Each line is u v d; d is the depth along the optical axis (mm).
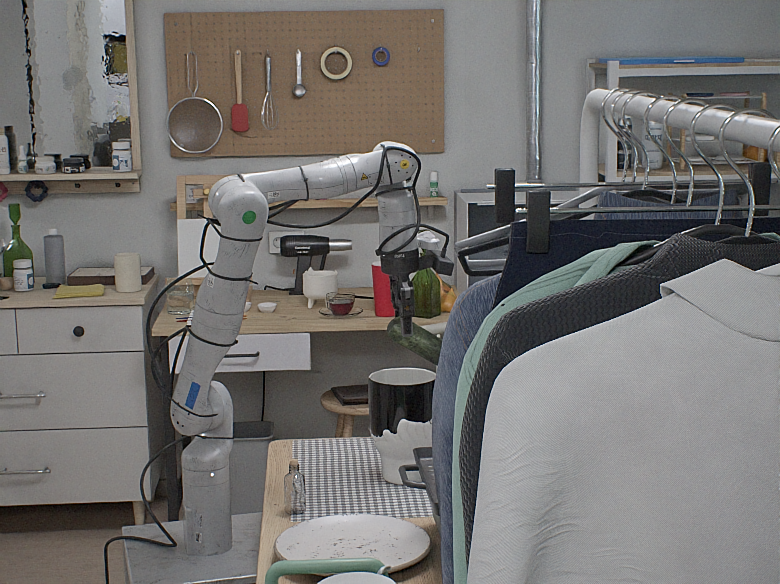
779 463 1008
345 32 4402
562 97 4505
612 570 1036
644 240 1302
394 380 2677
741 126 1099
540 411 991
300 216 4530
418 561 2226
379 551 2246
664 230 1300
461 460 1146
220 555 2562
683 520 1010
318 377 4643
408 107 4462
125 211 4491
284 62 4409
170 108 4416
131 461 4229
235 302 2417
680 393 992
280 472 2692
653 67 4148
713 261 1118
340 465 2727
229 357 3955
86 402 4183
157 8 4369
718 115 1170
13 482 4219
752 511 1014
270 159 4486
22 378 4156
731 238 1125
